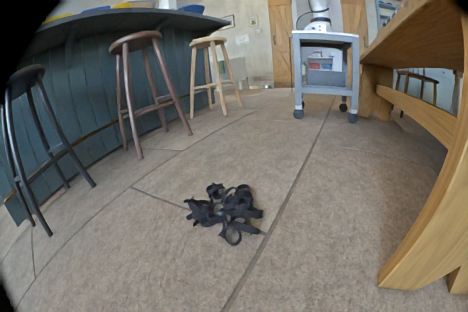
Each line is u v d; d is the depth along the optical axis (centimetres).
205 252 34.6
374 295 23.4
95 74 68.4
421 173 51.4
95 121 81.9
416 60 37.8
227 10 257.7
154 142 100.3
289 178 54.3
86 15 29.1
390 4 136.0
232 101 200.4
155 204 48.6
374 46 40.0
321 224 38.4
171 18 83.3
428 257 16.9
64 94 53.7
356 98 91.4
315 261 31.1
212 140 88.0
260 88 335.5
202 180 57.3
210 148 79.3
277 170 58.6
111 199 52.7
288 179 53.9
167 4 71.2
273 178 54.9
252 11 246.7
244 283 29.1
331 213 40.8
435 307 17.1
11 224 38.4
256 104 166.1
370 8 162.5
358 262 29.4
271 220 40.8
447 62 22.4
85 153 79.7
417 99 36.2
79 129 71.6
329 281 27.3
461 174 10.4
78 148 74.2
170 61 119.8
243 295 26.9
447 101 161.5
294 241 35.4
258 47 294.1
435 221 14.3
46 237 35.3
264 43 284.9
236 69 324.8
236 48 310.0
